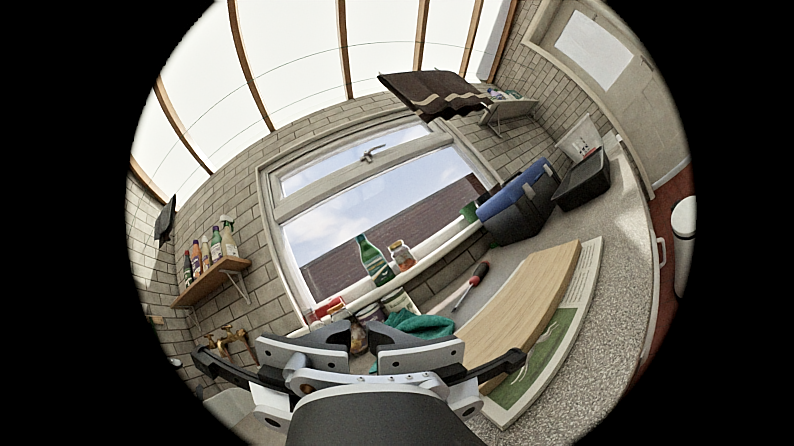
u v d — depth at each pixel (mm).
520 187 445
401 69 984
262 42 312
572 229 254
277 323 413
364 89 982
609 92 505
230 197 547
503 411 50
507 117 1136
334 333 80
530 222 407
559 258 183
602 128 706
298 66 580
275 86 581
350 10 434
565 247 191
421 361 54
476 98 558
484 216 569
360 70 839
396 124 948
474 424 53
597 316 70
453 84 601
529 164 968
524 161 967
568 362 57
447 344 61
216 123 431
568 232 260
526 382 67
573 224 265
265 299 438
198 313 249
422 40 775
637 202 93
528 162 975
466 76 1331
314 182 710
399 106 954
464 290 428
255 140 732
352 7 420
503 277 337
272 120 713
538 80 1032
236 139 615
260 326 383
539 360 81
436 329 287
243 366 251
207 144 450
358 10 454
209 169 520
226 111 443
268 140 713
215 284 346
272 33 308
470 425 54
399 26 660
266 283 464
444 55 1017
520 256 369
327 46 579
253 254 491
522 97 1164
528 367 82
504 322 158
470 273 538
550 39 679
